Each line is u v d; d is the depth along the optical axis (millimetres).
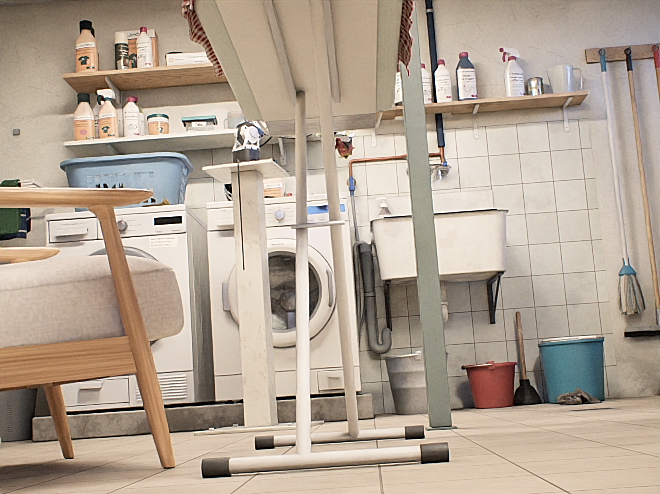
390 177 4676
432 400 2633
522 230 4611
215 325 3989
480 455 1630
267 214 4045
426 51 4763
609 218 4603
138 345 1839
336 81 2230
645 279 4554
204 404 4421
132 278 1906
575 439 1863
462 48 4758
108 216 1857
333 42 1978
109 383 3964
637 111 4674
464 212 4147
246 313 3587
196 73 4604
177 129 4758
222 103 4768
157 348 3975
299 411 1618
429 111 4624
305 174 2091
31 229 4715
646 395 4475
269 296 3668
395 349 4553
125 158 4174
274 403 3589
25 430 4326
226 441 2803
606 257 4576
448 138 4692
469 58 4749
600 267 4569
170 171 4207
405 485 1227
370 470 1485
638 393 4477
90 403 3955
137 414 3919
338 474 1453
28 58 4845
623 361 4502
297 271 1869
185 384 3948
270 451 2160
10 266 1876
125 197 1867
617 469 1245
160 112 4775
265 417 3520
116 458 2315
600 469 1259
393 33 2001
